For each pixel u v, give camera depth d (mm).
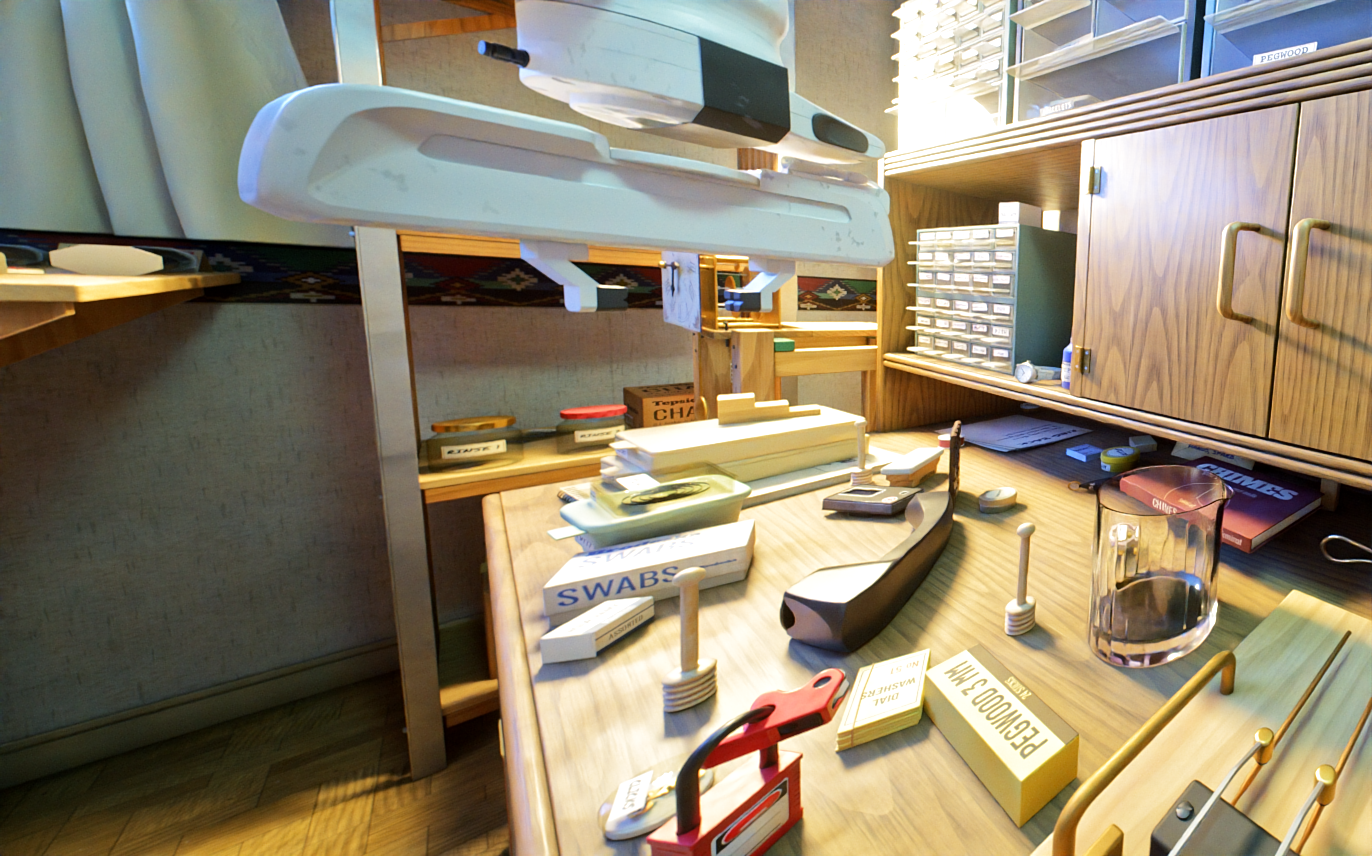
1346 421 367
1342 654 324
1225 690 285
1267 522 443
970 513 525
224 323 706
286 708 766
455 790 663
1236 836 186
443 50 814
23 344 577
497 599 351
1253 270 404
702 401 673
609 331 997
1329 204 366
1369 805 227
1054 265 664
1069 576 420
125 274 519
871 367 799
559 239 222
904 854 208
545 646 295
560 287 941
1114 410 497
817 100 1219
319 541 783
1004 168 645
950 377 667
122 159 612
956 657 289
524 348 916
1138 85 605
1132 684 307
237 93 640
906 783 238
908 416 817
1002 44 645
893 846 211
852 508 500
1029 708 256
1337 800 228
